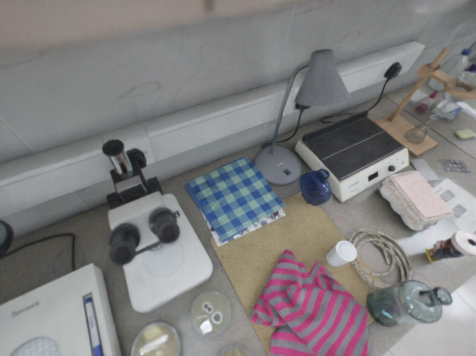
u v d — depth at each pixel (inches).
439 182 32.02
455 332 52.87
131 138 20.47
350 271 24.41
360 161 29.97
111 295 22.11
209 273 22.47
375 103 41.36
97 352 17.65
